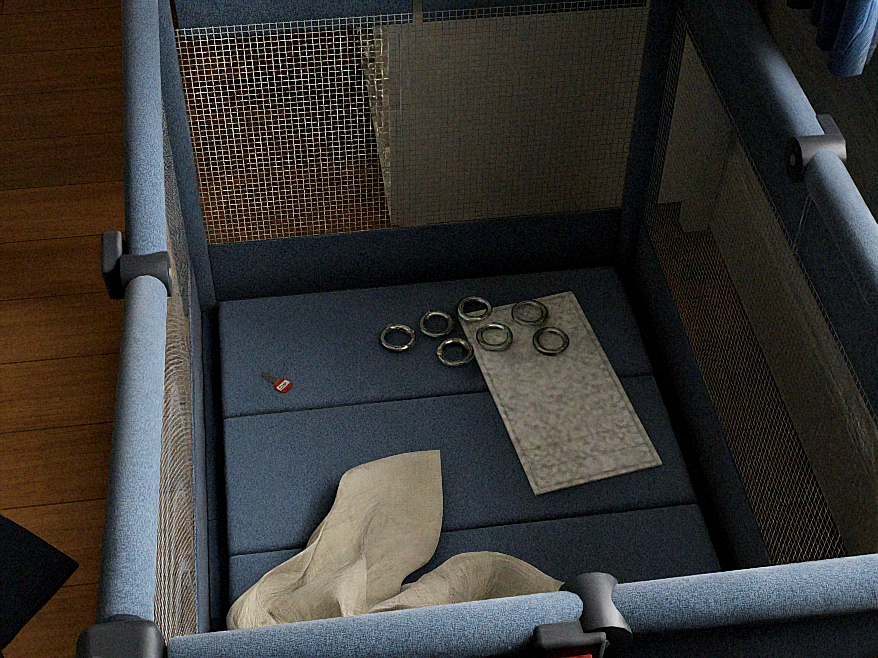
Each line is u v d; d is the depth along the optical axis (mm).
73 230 2338
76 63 2684
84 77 2652
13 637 1776
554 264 2087
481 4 1735
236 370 1902
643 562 1684
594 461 1790
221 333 1954
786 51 1987
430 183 2178
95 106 2586
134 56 1473
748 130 1539
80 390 2081
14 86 2628
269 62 2694
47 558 1860
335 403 1865
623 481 1772
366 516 1699
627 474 1780
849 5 1349
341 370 1904
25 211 2372
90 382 2093
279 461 1789
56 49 2717
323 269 2024
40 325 2178
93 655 911
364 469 1726
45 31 2761
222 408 1858
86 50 2716
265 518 1724
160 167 1403
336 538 1675
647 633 959
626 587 967
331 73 2670
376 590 1630
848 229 1245
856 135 1774
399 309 1990
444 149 2131
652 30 1782
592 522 1726
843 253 1246
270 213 2375
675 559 1687
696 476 1814
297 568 1624
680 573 1673
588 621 945
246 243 1965
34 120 2554
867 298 1203
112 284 1340
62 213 2369
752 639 1014
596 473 1776
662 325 1949
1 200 2391
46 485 1953
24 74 2657
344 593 1551
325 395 1871
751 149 1535
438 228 1997
